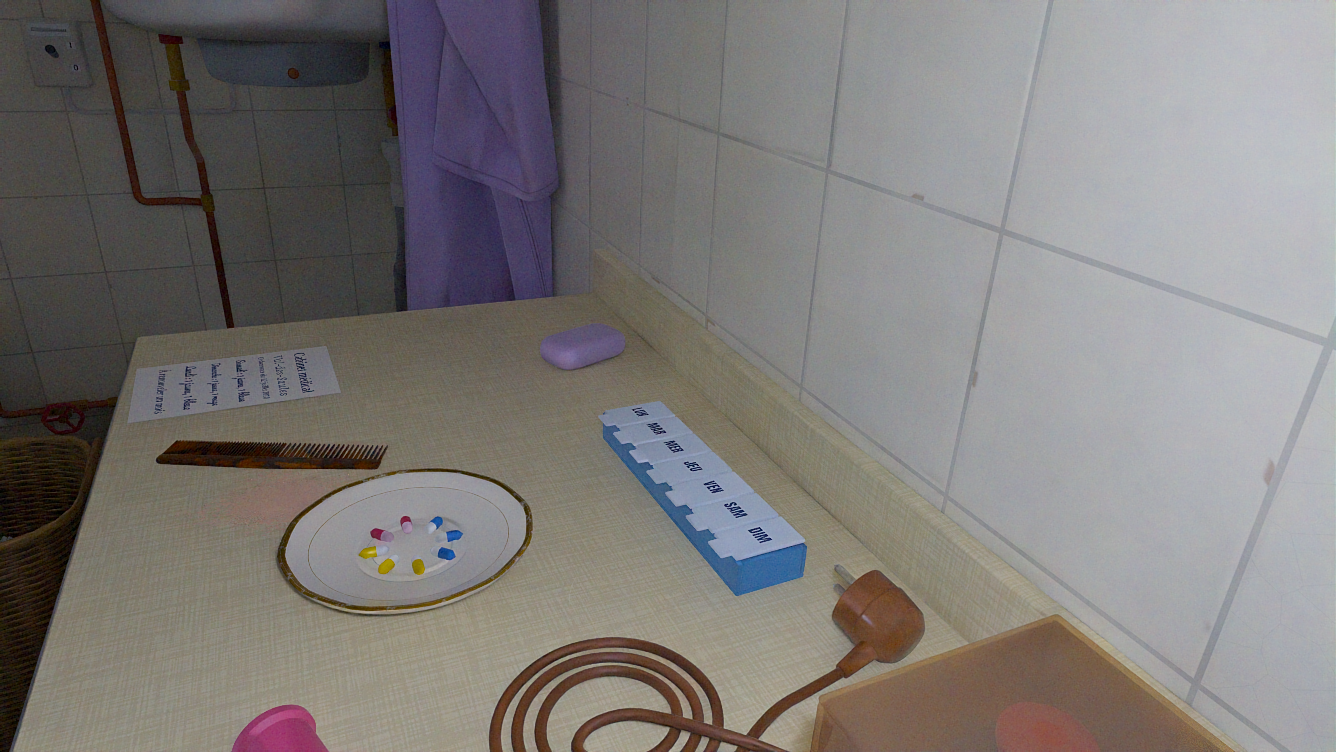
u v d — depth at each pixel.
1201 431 0.332
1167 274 0.336
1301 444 0.299
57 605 0.449
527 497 0.561
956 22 0.420
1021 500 0.422
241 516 0.527
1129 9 0.336
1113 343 0.362
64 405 1.640
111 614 0.443
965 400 0.448
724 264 0.677
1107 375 0.367
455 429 0.642
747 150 0.621
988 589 0.431
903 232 0.476
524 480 0.580
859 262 0.516
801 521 0.550
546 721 0.386
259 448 0.598
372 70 1.709
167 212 1.660
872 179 0.494
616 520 0.541
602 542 0.519
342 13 1.217
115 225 1.634
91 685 0.400
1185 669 0.352
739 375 0.648
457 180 1.048
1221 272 0.317
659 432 0.599
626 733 0.387
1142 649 0.370
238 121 1.649
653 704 0.403
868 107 0.489
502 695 0.398
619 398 0.703
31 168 1.546
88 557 0.485
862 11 0.483
